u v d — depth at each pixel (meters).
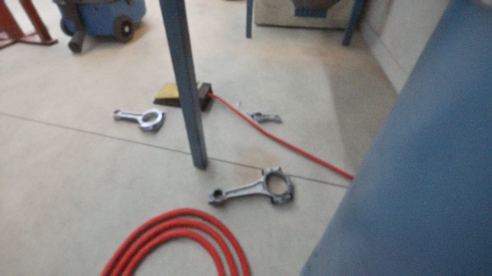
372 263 0.165
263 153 0.661
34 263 0.458
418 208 0.123
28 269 0.450
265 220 0.511
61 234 0.501
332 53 1.151
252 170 0.616
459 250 0.099
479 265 0.091
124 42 1.347
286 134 0.718
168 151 0.678
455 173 0.102
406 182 0.132
